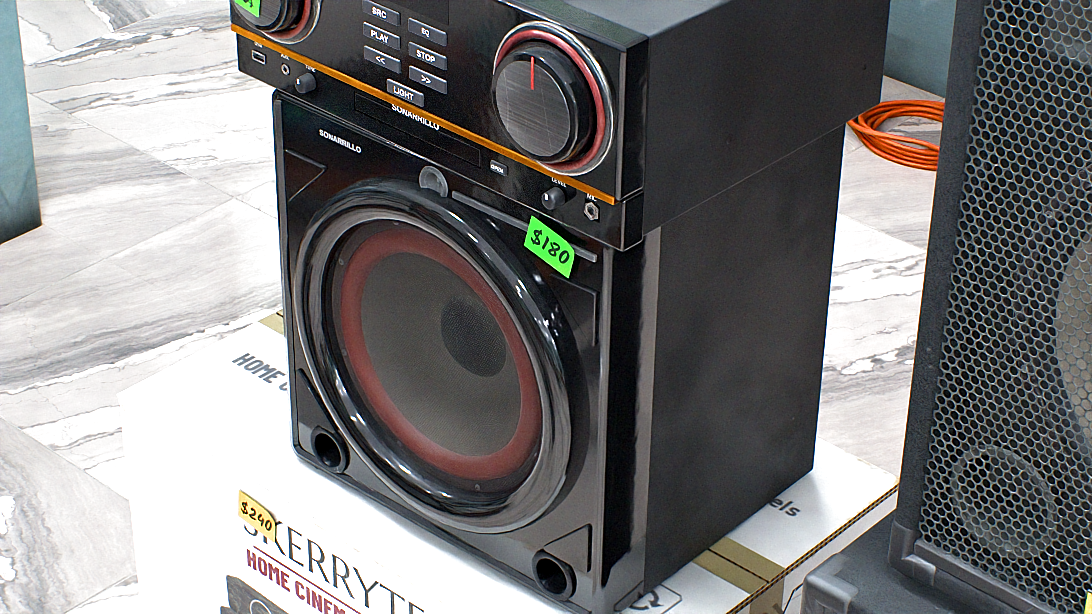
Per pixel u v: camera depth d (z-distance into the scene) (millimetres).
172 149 3653
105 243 3403
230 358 2225
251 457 2088
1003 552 1548
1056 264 1416
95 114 3751
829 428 3027
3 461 2937
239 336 2258
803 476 2066
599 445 1787
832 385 3112
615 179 1617
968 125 1396
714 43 1641
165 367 3126
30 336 3186
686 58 1622
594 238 1666
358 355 1953
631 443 1808
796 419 2014
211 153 3644
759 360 1923
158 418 2138
